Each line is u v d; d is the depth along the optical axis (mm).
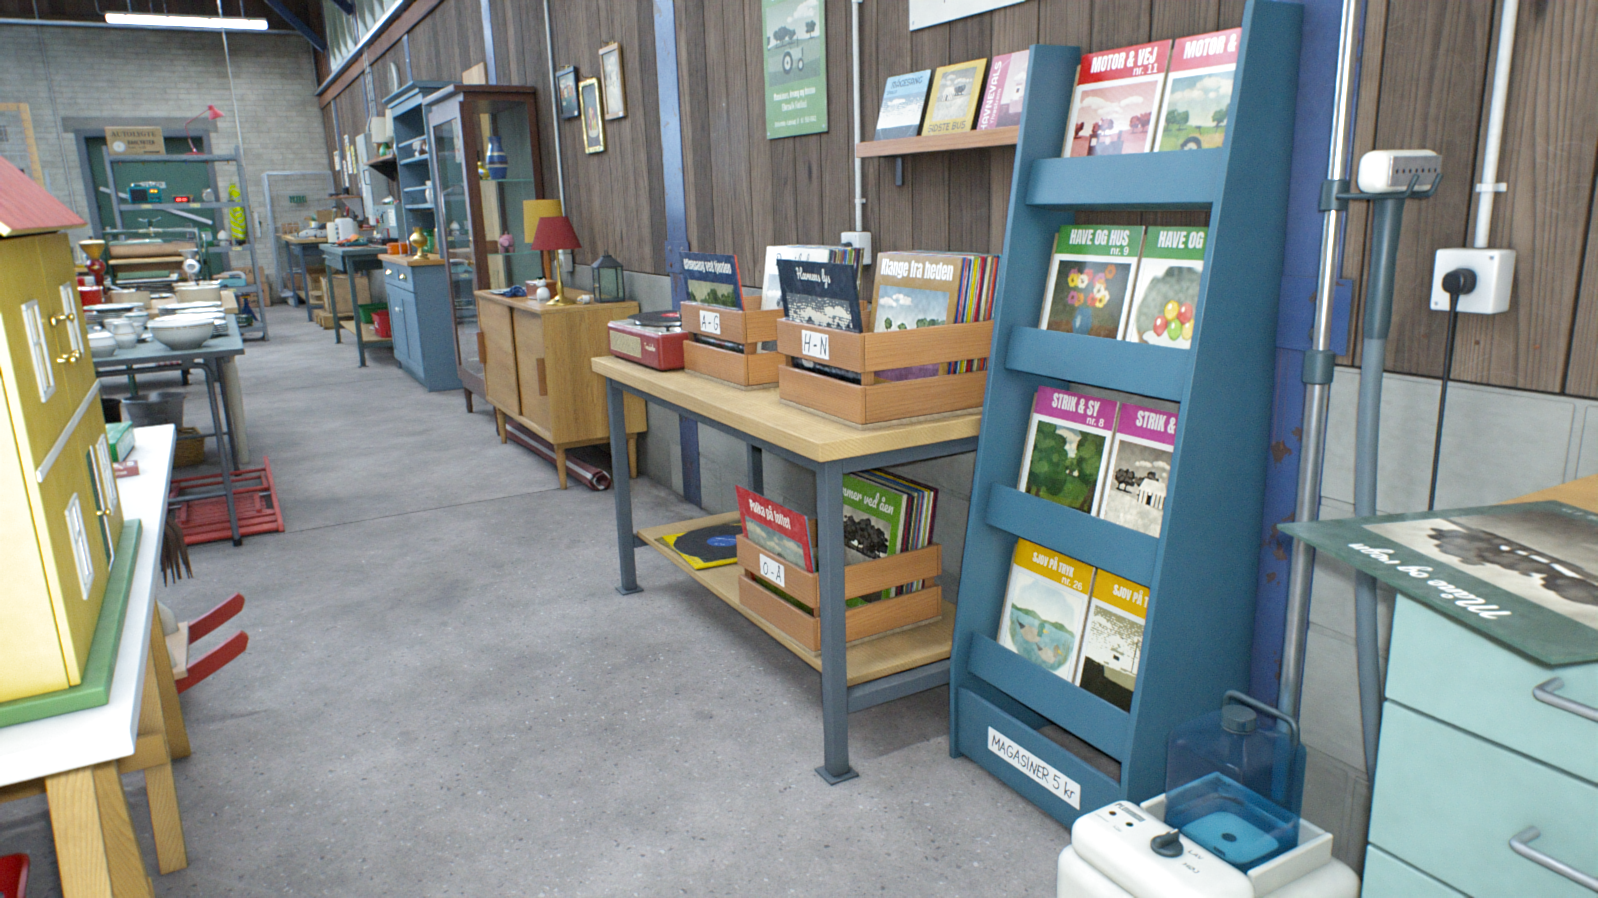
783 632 2402
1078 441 2018
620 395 3108
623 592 3237
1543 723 883
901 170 2601
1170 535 1706
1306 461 1496
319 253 11439
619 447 3139
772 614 2436
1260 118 1616
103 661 1047
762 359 2501
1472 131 1435
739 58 3280
